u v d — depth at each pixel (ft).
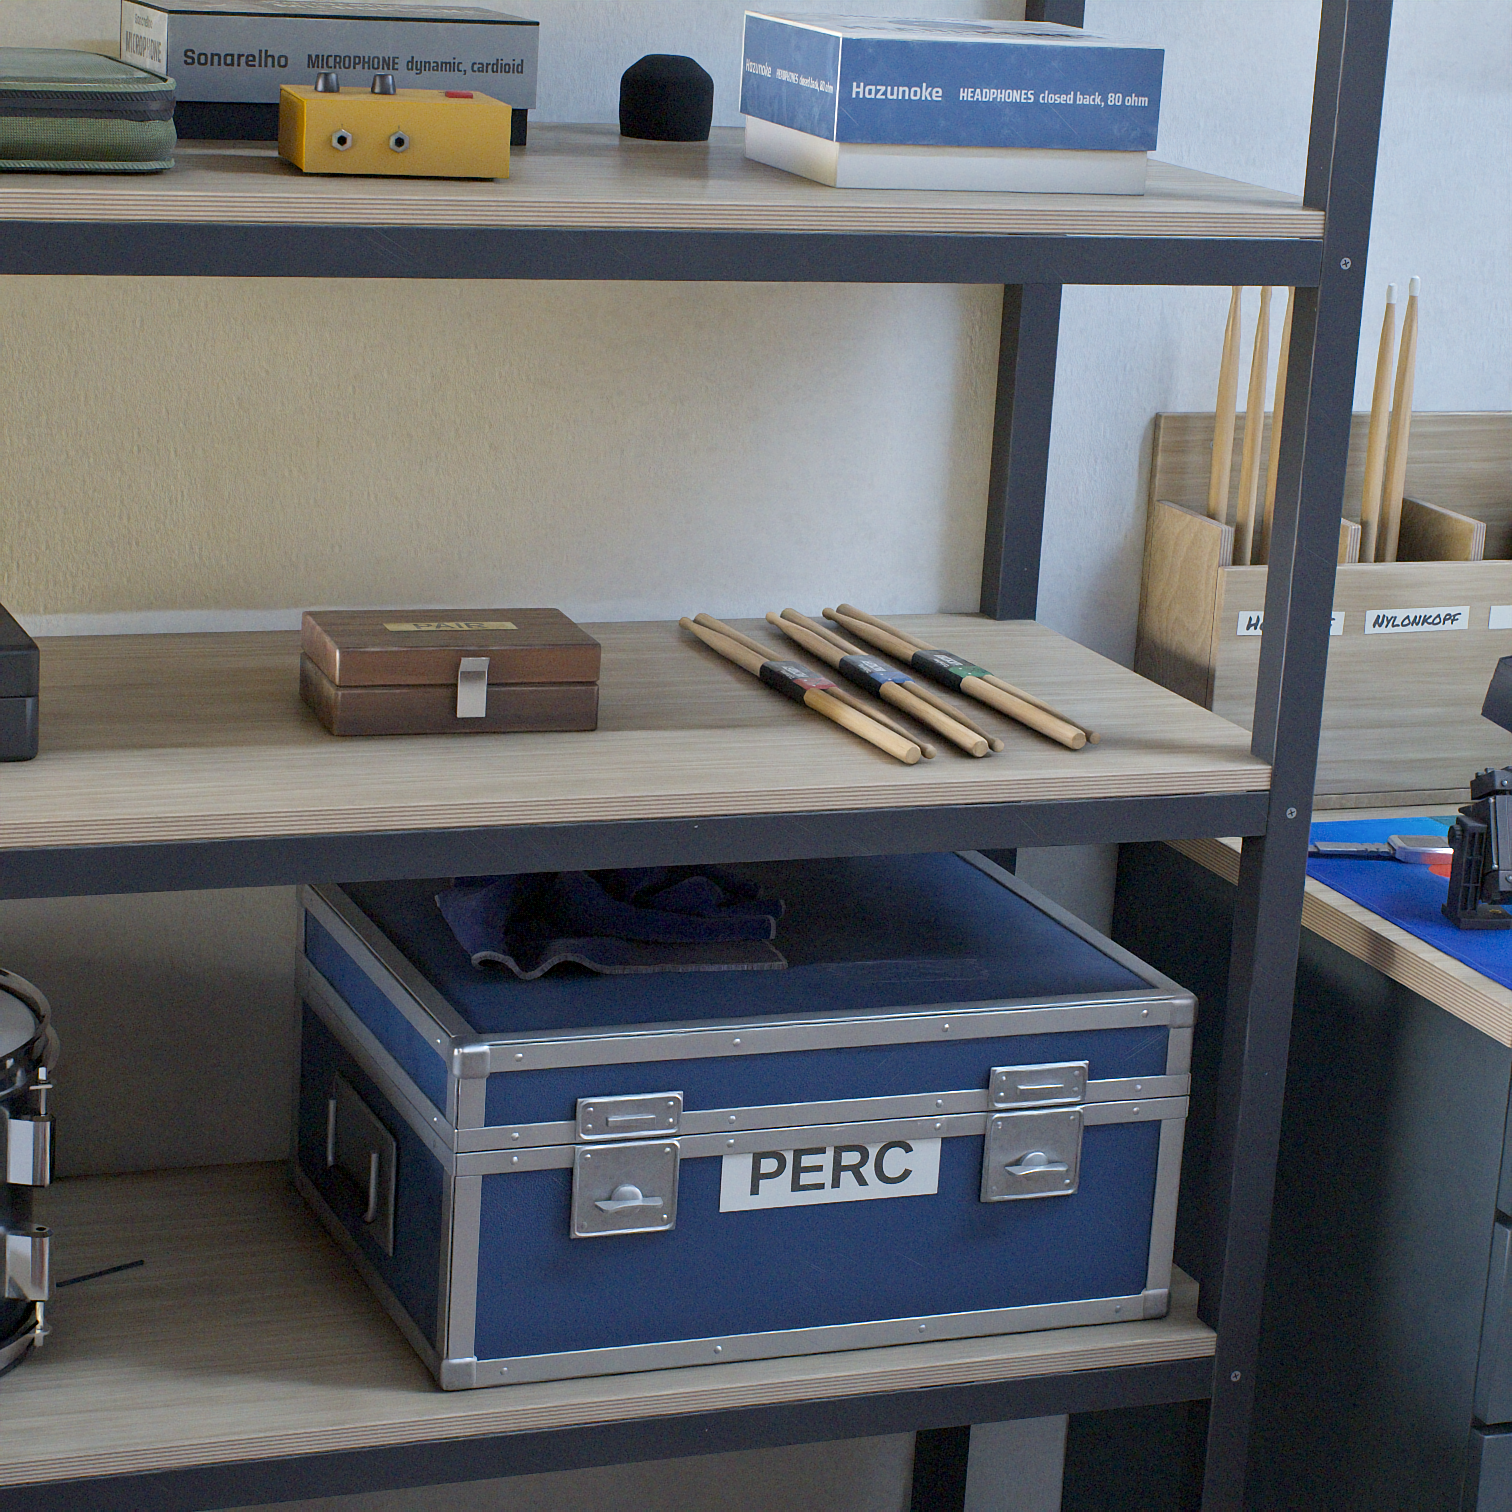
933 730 8.710
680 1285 8.528
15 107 7.445
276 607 9.348
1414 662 10.059
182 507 9.197
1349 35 8.217
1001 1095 8.689
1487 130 10.257
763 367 9.659
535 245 7.667
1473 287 10.365
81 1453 7.980
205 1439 8.078
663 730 8.597
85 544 9.132
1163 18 9.821
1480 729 10.189
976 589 10.042
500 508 9.496
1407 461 10.374
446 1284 8.315
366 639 8.407
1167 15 9.823
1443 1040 8.885
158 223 7.377
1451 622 10.067
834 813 8.242
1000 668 9.406
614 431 9.555
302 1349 8.557
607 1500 10.335
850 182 8.173
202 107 8.333
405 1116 8.562
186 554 9.230
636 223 7.738
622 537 9.636
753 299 9.602
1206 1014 9.955
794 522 9.800
